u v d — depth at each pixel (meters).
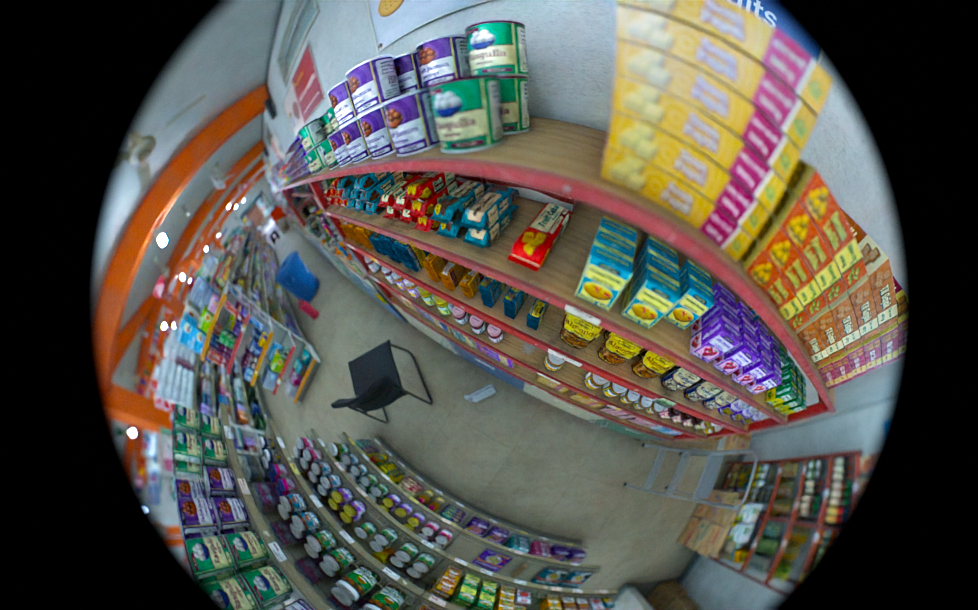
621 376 0.517
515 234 0.475
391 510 0.690
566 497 1.124
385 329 2.025
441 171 0.264
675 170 0.123
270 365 1.147
